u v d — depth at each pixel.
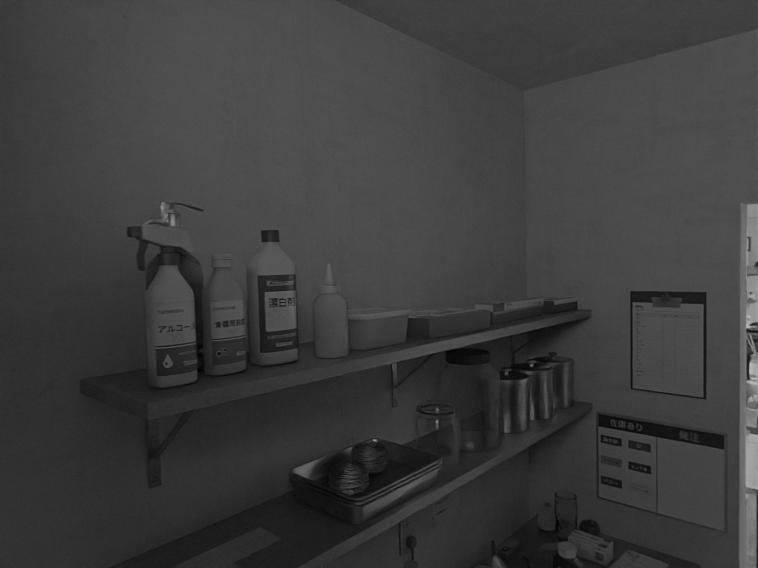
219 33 1.081
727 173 1.615
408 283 1.539
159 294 0.795
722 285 1.638
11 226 0.821
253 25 1.141
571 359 1.889
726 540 1.665
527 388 1.618
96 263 0.912
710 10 1.422
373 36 1.419
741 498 1.663
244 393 0.832
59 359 0.872
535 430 1.617
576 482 1.984
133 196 0.957
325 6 1.292
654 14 1.436
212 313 0.876
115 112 0.933
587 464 1.952
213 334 0.878
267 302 0.955
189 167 1.036
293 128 1.223
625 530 1.872
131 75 0.952
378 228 1.441
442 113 1.654
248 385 0.837
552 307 1.764
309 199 1.261
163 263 0.810
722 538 1.672
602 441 1.891
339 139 1.331
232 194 1.107
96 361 0.914
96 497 0.917
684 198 1.696
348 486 1.135
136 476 0.967
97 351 0.915
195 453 1.052
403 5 1.348
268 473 1.182
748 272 6.674
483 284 1.844
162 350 0.798
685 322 1.704
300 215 1.241
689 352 1.700
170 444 1.014
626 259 1.824
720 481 1.657
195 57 1.043
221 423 1.094
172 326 0.804
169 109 1.005
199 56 1.049
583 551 1.746
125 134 0.946
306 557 0.945
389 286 1.478
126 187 0.948
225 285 0.890
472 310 1.425
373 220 1.426
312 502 1.138
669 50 1.689
